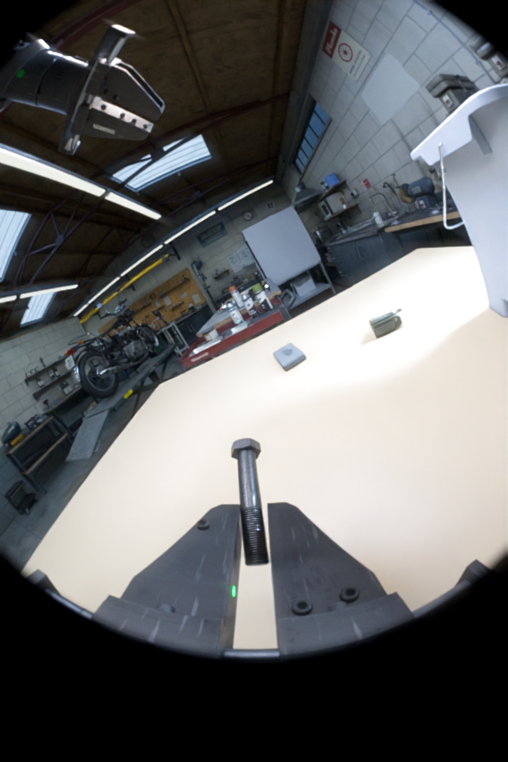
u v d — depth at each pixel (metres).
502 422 0.119
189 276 6.361
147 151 2.750
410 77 0.756
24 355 2.574
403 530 0.104
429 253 0.708
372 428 0.251
